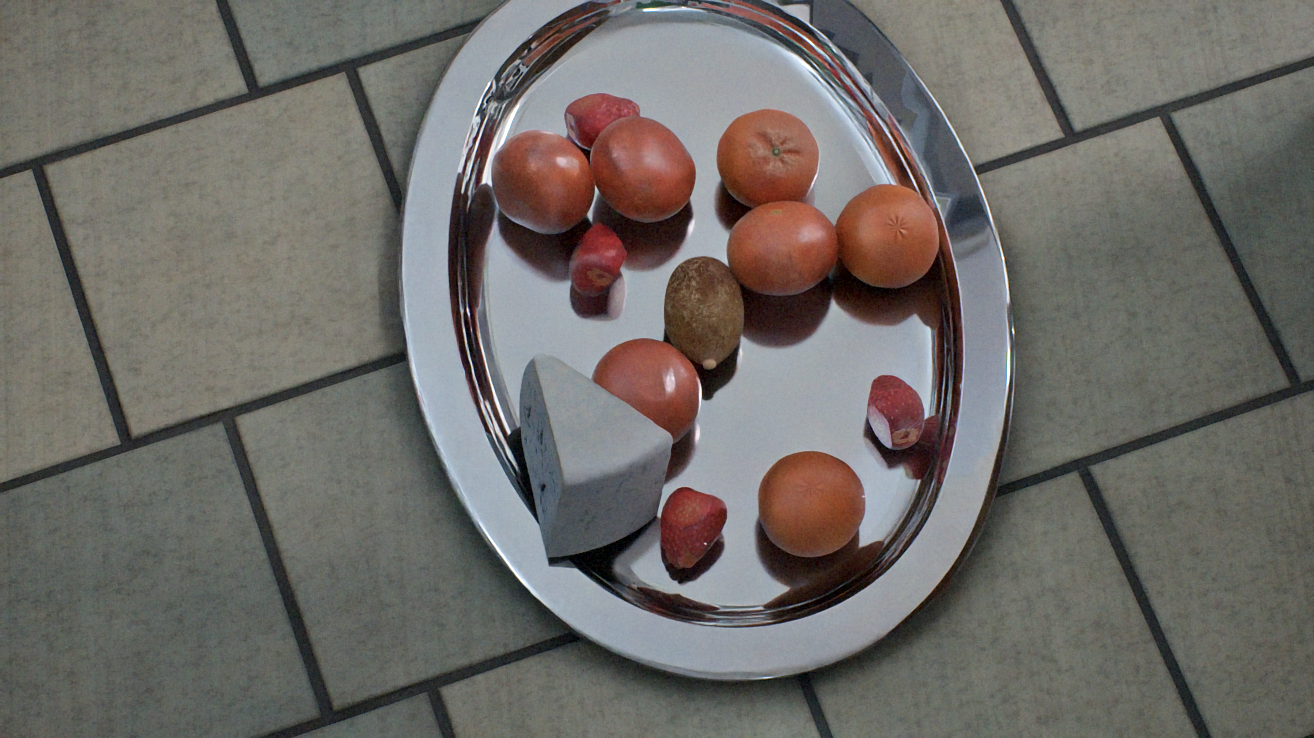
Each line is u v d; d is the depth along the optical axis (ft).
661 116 6.793
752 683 6.281
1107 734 6.240
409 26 6.885
